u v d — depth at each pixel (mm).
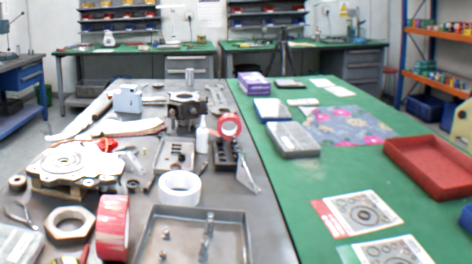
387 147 539
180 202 546
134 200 603
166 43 3321
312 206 460
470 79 1226
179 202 547
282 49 1866
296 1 2893
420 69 1623
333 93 1081
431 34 1470
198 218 506
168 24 3474
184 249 430
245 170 596
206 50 2669
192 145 845
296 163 636
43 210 580
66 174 623
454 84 1201
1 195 636
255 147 791
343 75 2237
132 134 968
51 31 4028
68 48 3362
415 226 289
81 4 3811
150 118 1116
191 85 1522
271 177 603
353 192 455
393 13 2393
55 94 4108
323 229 387
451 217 257
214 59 3320
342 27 2732
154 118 1072
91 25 3792
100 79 3847
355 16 2659
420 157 464
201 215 503
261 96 1212
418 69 1644
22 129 2971
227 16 3201
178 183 633
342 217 397
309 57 2910
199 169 703
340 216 402
